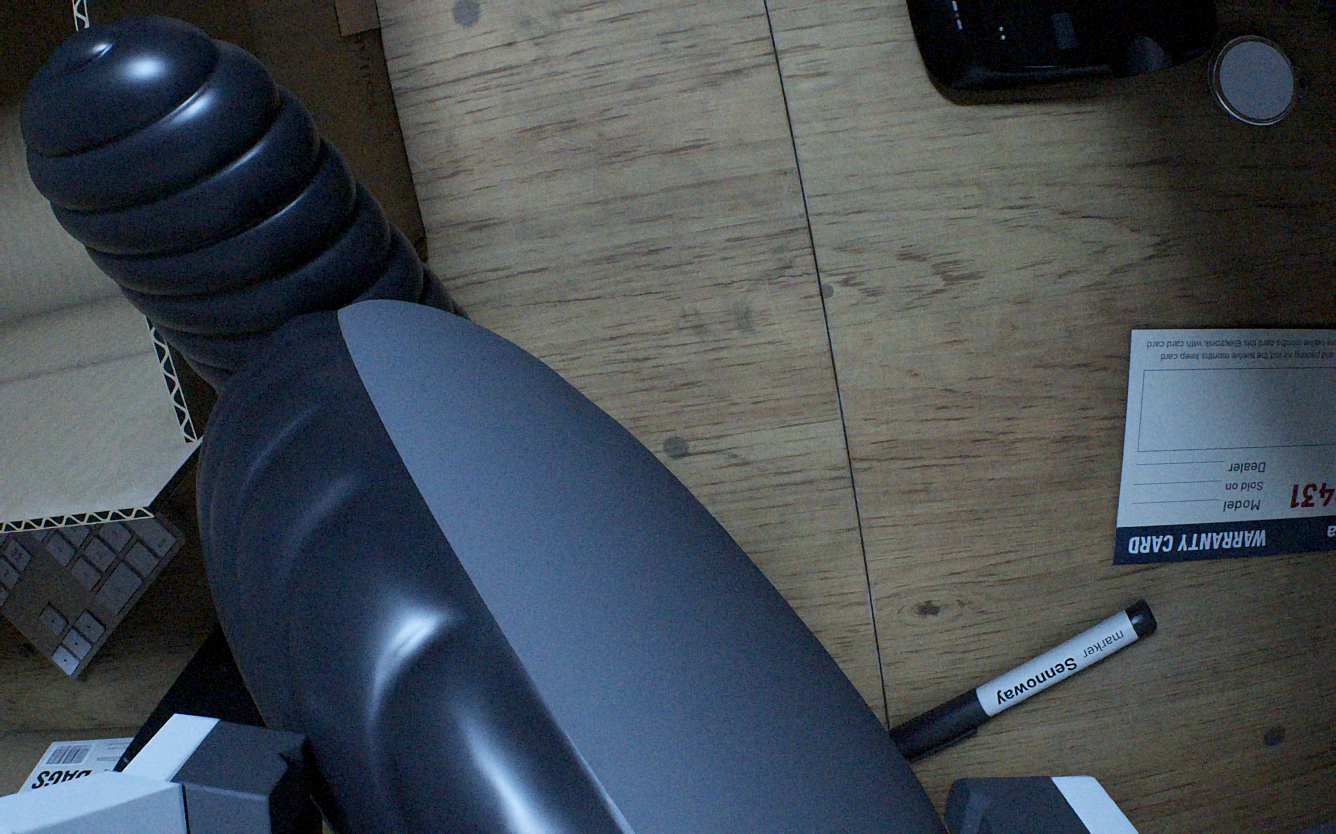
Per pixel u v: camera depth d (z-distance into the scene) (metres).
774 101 0.421
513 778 0.091
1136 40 0.378
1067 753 0.535
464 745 0.092
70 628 0.568
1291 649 0.497
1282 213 0.411
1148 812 0.547
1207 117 0.400
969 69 0.393
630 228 0.449
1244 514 0.467
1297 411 0.443
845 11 0.403
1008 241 0.433
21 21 0.428
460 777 0.091
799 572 0.507
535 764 0.091
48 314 0.483
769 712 0.105
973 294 0.444
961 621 0.509
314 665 0.101
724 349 0.467
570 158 0.440
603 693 0.095
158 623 0.566
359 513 0.106
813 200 0.436
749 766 0.097
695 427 0.483
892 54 0.408
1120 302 0.438
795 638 0.128
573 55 0.422
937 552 0.495
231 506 0.118
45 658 0.592
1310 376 0.436
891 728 0.539
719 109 0.425
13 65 0.438
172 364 0.249
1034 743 0.534
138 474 0.277
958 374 0.459
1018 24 0.382
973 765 0.544
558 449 0.118
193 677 0.510
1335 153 0.395
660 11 0.411
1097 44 0.381
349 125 0.391
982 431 0.469
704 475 0.492
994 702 0.507
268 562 0.109
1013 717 0.529
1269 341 0.432
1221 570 0.483
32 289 0.486
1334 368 0.433
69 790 0.084
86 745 0.588
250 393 0.129
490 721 0.093
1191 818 0.547
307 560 0.106
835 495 0.489
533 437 0.117
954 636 0.513
